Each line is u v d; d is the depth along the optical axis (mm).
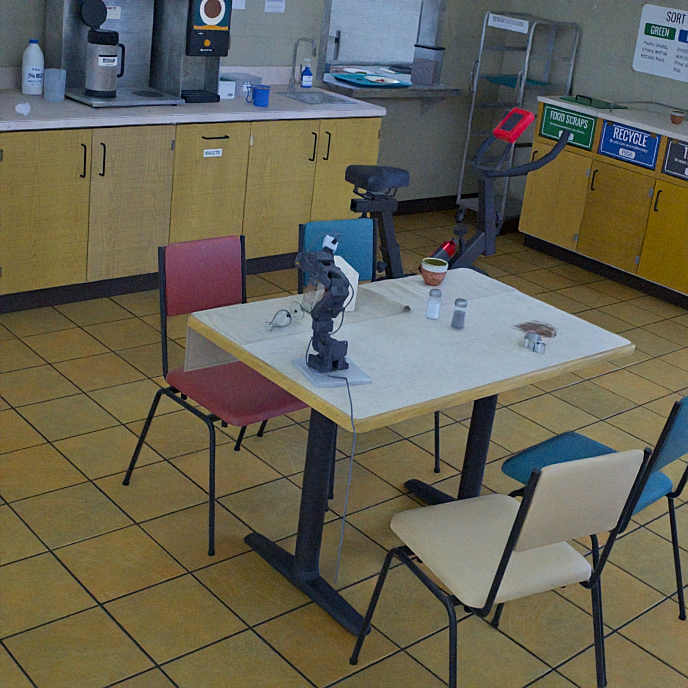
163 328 3374
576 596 3273
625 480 2385
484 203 4614
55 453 3699
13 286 4726
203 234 5364
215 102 5411
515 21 6731
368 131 5906
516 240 7157
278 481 3720
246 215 5514
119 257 5065
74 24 5018
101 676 2665
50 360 4419
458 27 7172
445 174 7586
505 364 2945
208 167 5245
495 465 4039
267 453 3903
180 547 3261
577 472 2277
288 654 2847
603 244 6479
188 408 3237
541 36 7308
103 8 5002
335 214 5948
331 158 5785
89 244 4926
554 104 6583
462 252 4655
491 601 2386
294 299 3217
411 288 3462
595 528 2431
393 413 2563
